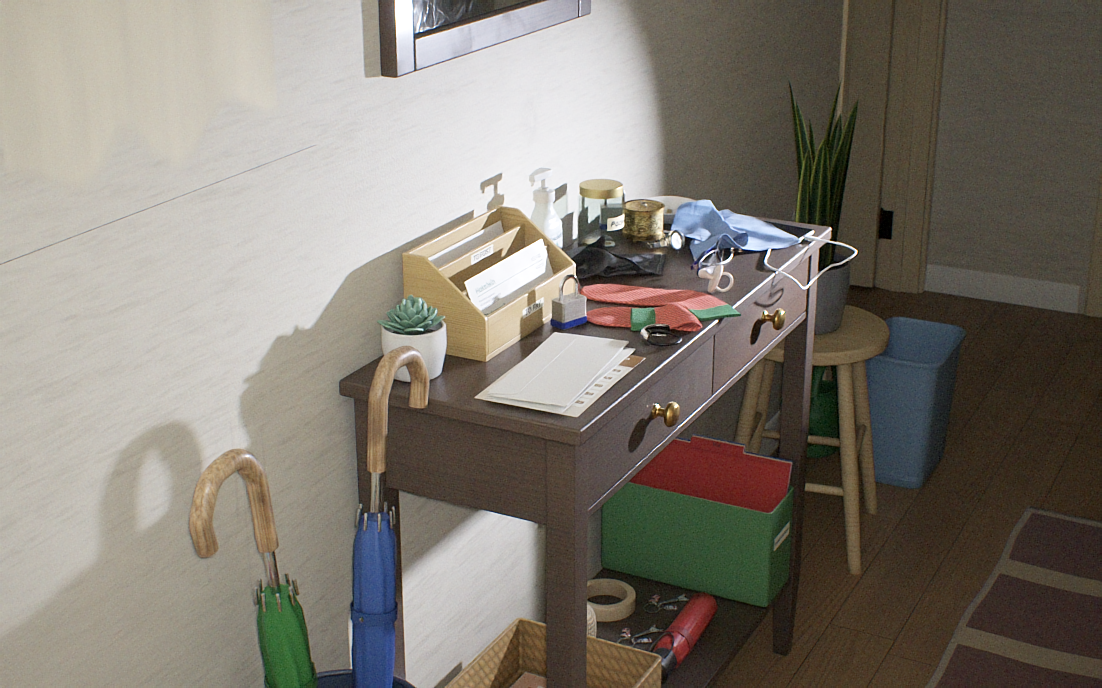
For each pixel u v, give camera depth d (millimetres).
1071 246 4605
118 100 1622
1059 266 4638
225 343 1842
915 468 3542
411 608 2332
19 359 1556
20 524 1593
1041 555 3267
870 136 4684
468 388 2016
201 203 1765
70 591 1674
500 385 1998
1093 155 4499
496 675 2477
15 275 1534
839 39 3735
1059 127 4519
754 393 3191
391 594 1941
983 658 2903
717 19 3037
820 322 3153
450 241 2205
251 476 1678
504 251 2266
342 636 2173
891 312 4657
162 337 1741
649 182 2868
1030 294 4694
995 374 4208
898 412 3507
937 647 2951
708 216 2675
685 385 2236
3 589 1586
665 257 2513
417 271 2106
